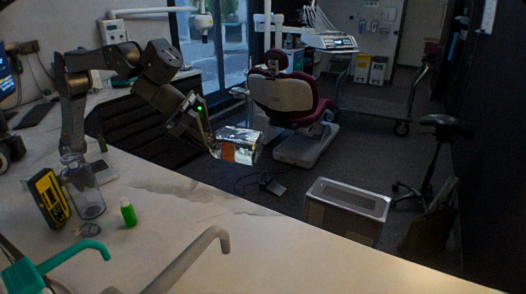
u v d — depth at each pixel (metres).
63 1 1.750
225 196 0.811
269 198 2.292
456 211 1.640
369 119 3.943
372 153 3.007
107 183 0.869
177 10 2.561
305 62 5.011
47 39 1.741
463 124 1.798
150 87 0.531
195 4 2.725
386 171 2.669
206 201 0.790
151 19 2.480
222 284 0.548
